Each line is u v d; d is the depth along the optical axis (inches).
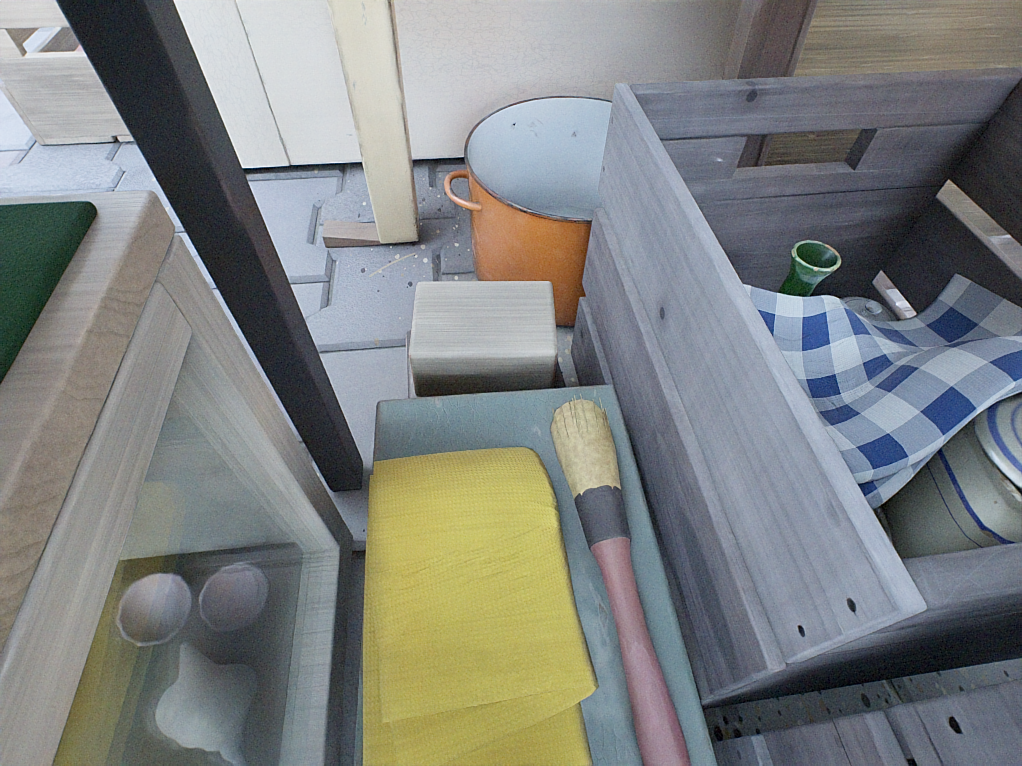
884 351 14.15
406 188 21.58
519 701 9.01
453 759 8.55
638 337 12.64
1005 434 11.06
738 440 8.49
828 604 6.68
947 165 15.16
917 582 5.74
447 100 25.10
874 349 14.23
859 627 6.18
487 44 23.41
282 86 23.79
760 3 14.73
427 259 23.53
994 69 13.43
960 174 15.19
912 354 13.42
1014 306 14.02
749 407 8.07
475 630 9.53
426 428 12.46
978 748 5.41
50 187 26.37
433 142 26.63
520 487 10.36
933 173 15.28
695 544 10.52
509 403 12.93
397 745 8.55
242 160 26.23
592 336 16.99
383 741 8.67
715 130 13.31
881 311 16.73
